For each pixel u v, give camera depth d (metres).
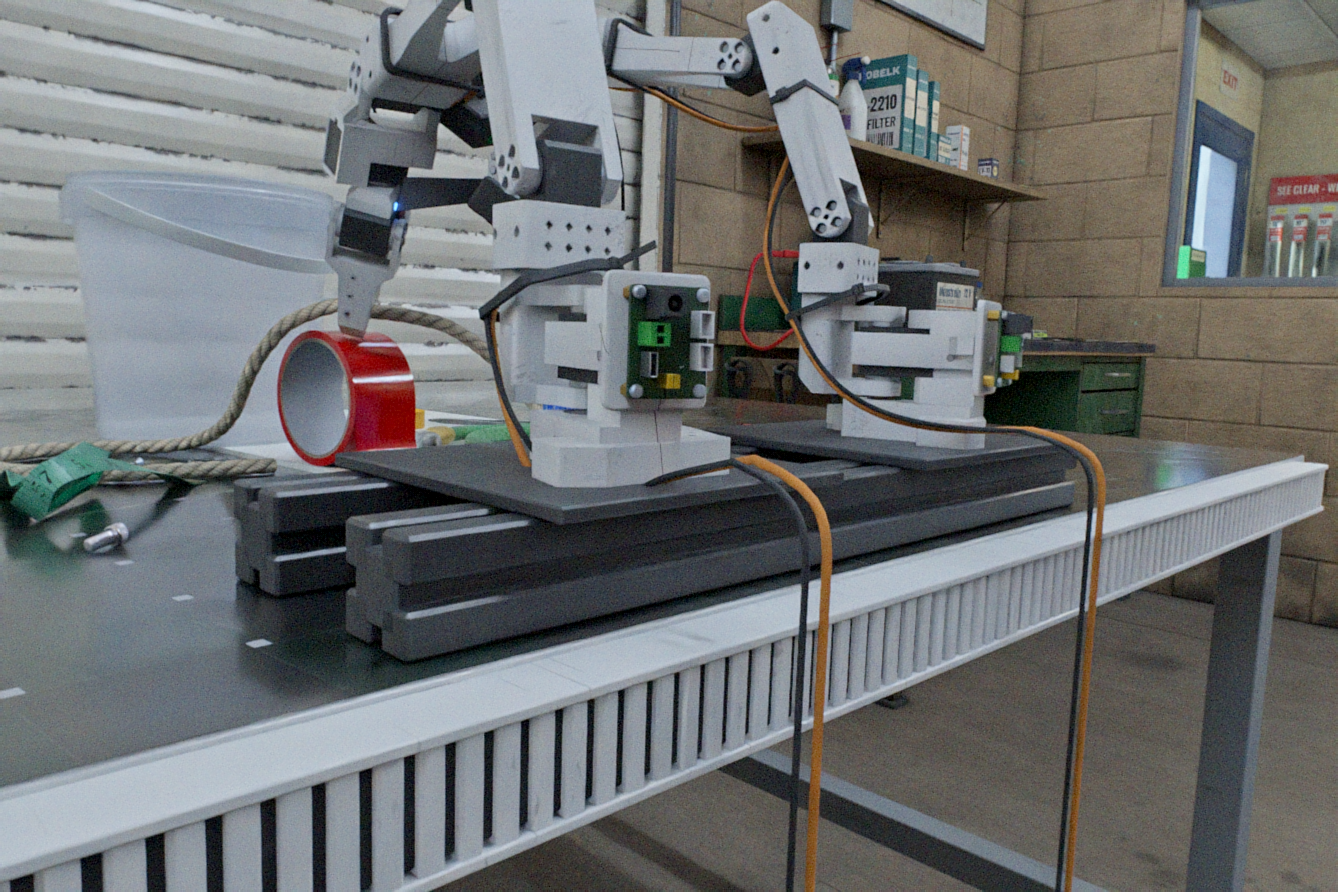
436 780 0.265
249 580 0.387
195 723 0.257
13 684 0.279
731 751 0.353
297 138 1.691
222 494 0.581
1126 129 3.409
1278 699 2.441
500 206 0.435
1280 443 3.145
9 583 0.380
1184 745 2.141
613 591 0.362
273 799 0.237
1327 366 3.047
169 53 1.538
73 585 0.380
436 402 1.279
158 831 0.215
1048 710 2.317
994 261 3.671
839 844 1.678
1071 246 3.564
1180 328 3.329
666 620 0.366
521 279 0.420
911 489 0.499
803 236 2.826
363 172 0.595
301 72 1.686
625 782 0.318
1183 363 3.329
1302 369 3.092
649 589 0.375
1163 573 0.651
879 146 2.637
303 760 0.244
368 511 0.392
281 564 0.369
